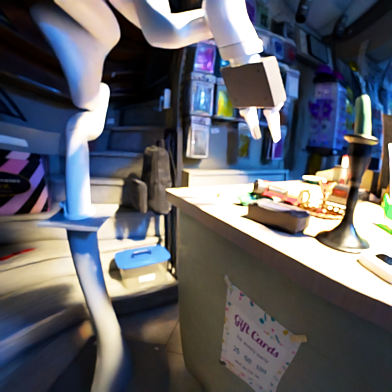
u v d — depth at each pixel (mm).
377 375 249
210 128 1609
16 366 968
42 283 1173
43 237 1318
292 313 367
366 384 261
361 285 252
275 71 373
